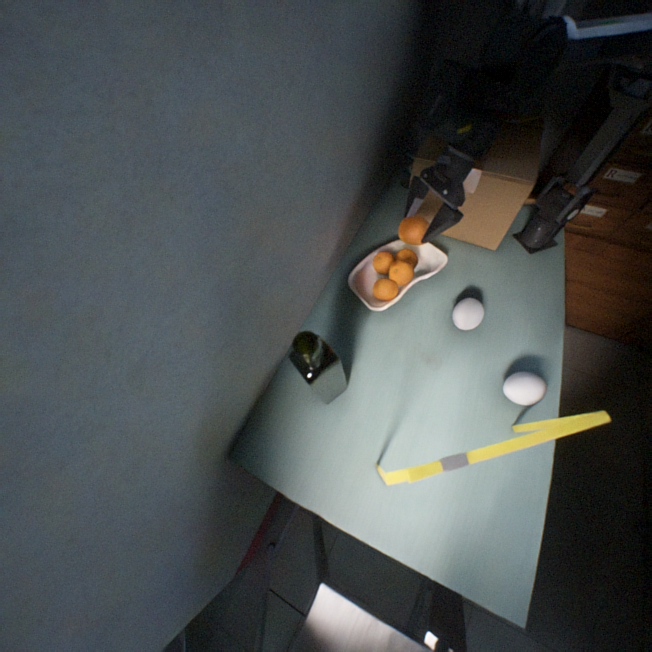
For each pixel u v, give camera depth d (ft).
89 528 0.759
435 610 1.198
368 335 1.814
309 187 1.361
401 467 1.377
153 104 0.545
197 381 1.085
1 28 0.306
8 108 0.347
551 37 0.638
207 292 0.971
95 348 0.633
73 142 0.443
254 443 1.563
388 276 2.018
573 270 3.025
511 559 1.077
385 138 2.186
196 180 0.742
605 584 2.434
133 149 0.549
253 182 0.971
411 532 1.210
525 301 1.746
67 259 0.510
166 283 0.785
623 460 2.991
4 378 0.463
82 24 0.381
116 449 0.786
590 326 3.631
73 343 0.577
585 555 2.601
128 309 0.691
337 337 1.842
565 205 1.554
